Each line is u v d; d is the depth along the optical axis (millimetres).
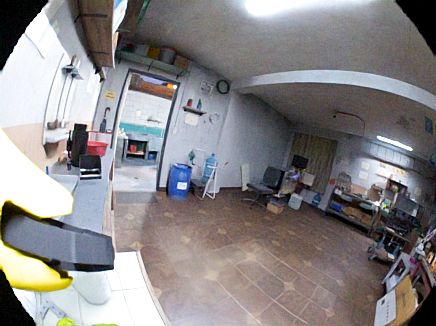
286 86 2046
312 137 4300
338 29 625
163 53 1727
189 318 668
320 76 1477
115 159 3092
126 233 1339
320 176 4081
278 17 845
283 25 940
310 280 1169
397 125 1329
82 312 83
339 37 719
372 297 604
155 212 1970
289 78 1869
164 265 1125
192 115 2667
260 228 2264
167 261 1186
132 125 4532
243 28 1177
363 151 3018
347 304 687
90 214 350
